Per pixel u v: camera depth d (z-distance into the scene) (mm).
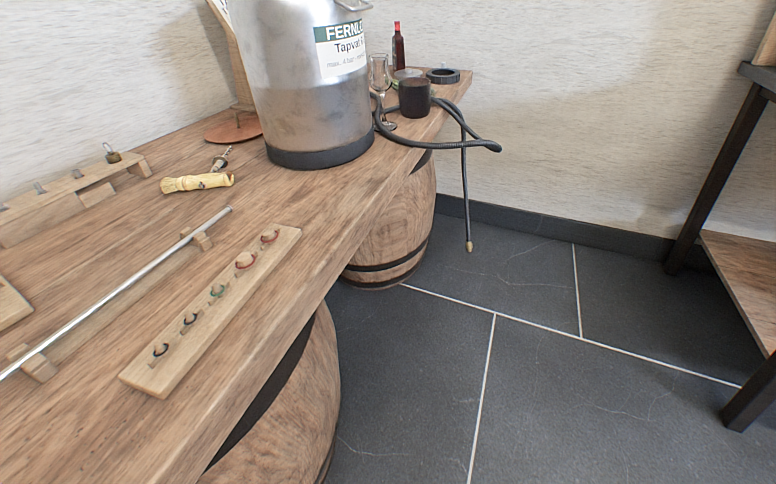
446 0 1097
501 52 1112
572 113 1123
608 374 911
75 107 591
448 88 985
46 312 342
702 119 995
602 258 1279
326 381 594
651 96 1015
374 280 1133
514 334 1018
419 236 1108
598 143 1139
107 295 332
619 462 747
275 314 333
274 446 468
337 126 558
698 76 949
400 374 923
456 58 1177
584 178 1216
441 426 815
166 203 505
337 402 680
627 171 1148
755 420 811
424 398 870
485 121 1251
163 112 735
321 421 573
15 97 520
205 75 817
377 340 1011
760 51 829
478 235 1408
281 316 332
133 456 236
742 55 892
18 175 535
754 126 897
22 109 529
